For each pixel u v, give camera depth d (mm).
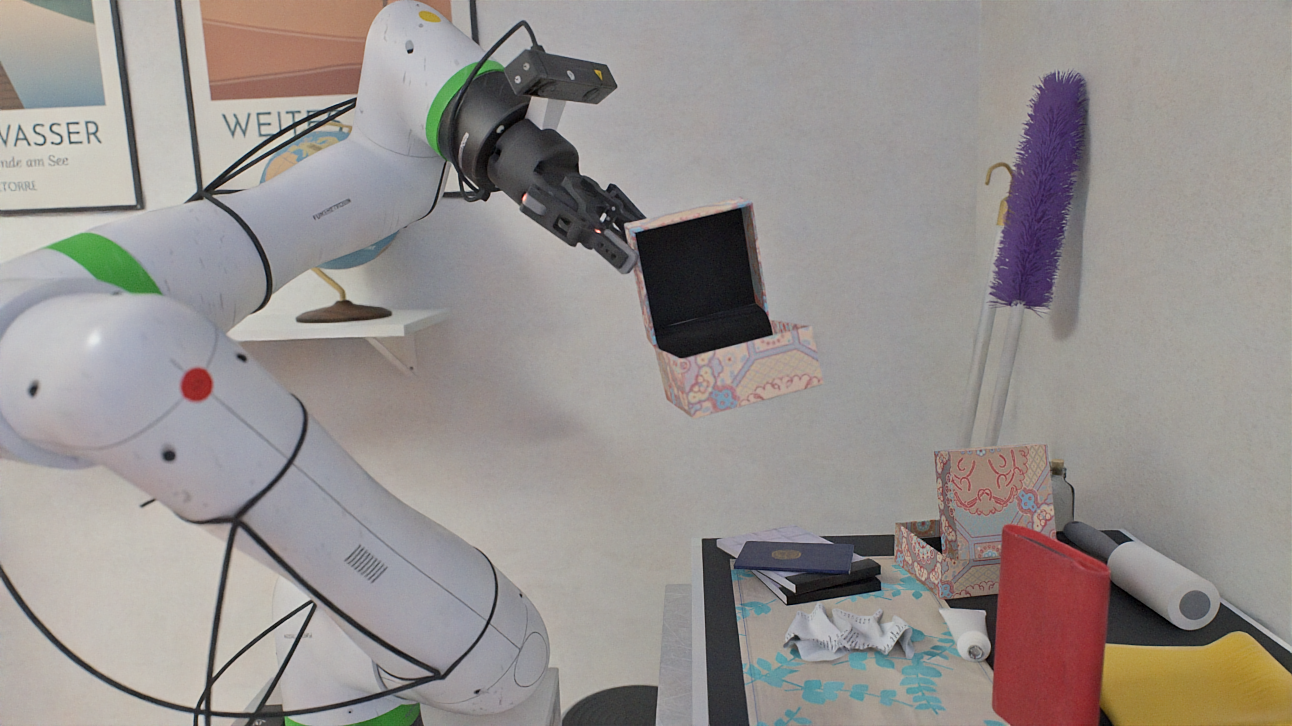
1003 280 1266
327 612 672
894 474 1791
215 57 1707
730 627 876
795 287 1737
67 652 616
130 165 1748
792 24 1656
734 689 759
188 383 505
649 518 1829
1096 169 1193
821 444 1787
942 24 1644
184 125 1735
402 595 668
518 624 774
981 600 915
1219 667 751
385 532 649
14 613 1927
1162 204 1029
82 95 1730
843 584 937
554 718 1109
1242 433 891
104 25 1705
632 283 1749
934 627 857
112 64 1717
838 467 1794
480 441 1817
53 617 1924
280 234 771
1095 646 603
